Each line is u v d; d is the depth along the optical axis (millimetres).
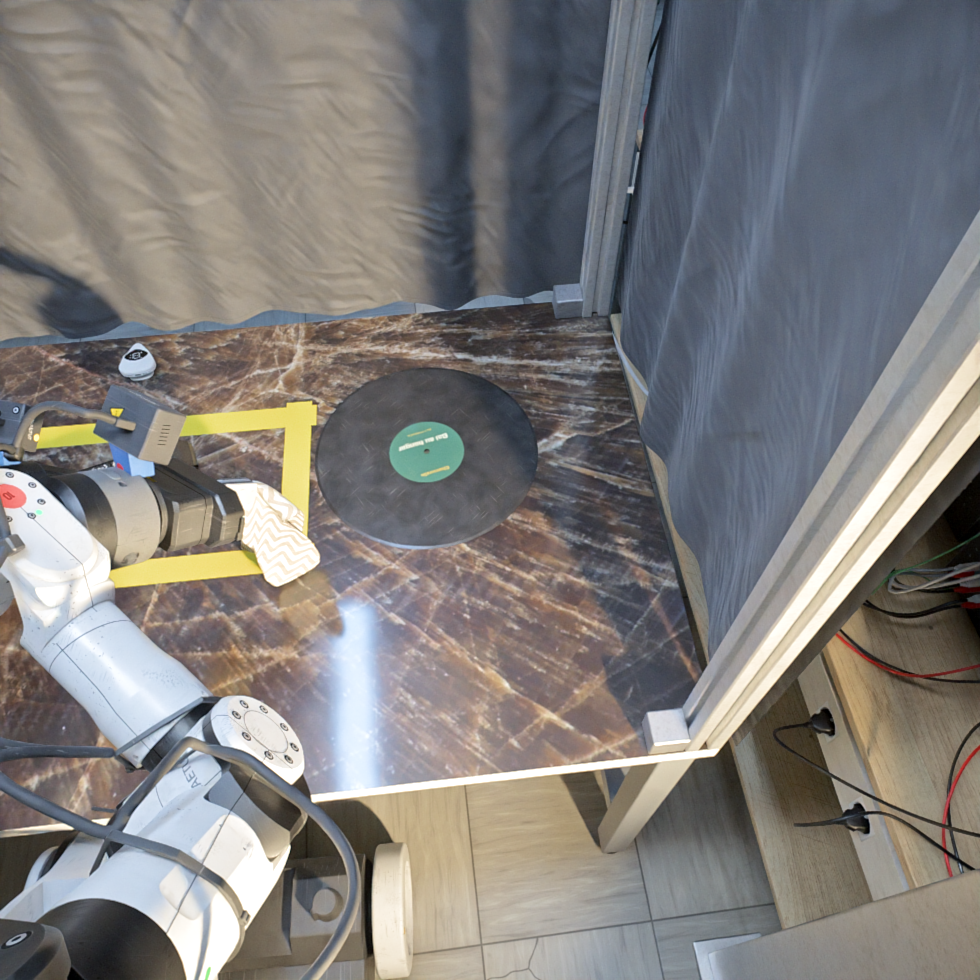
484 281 1234
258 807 519
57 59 885
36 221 1051
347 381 1167
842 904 1311
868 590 566
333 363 1186
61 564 586
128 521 678
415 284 1218
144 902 402
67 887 853
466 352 1195
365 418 1128
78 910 386
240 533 762
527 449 1097
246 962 1233
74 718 906
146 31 877
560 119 1019
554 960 1394
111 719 584
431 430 1115
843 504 475
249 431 1120
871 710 996
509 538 1025
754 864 1473
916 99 475
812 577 532
